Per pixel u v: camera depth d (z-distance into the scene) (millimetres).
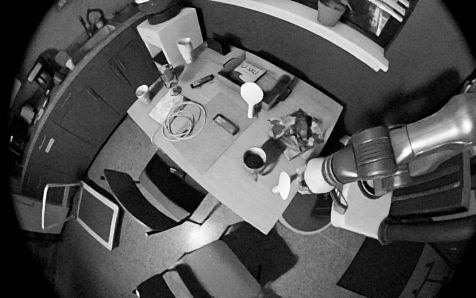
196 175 647
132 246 1133
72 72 715
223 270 749
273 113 741
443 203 180
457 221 110
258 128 716
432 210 210
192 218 1260
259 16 711
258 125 721
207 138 698
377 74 559
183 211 854
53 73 683
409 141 138
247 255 1162
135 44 1101
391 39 426
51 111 654
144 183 900
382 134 173
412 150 135
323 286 1029
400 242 1089
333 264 1102
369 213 376
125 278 994
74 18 616
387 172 159
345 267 1080
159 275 607
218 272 744
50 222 811
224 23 885
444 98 343
